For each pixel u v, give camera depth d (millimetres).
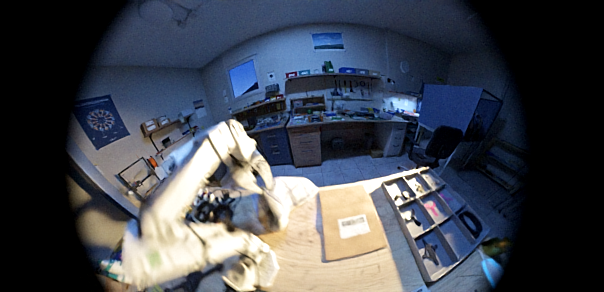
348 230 202
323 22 875
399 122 1144
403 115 1275
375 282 86
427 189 192
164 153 866
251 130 1623
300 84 1665
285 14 663
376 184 294
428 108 861
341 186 327
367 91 1554
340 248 171
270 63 1424
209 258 54
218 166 1774
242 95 1784
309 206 290
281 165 1971
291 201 278
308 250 184
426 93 804
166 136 893
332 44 1136
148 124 509
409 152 896
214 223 200
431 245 80
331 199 290
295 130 1447
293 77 1404
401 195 224
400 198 218
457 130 307
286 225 249
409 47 746
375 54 1083
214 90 1648
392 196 235
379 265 110
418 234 109
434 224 103
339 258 152
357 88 1561
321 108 1904
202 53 870
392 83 1258
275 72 1535
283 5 495
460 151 841
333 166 1712
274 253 184
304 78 1593
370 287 81
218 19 419
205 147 80
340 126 2007
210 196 320
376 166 1490
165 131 866
